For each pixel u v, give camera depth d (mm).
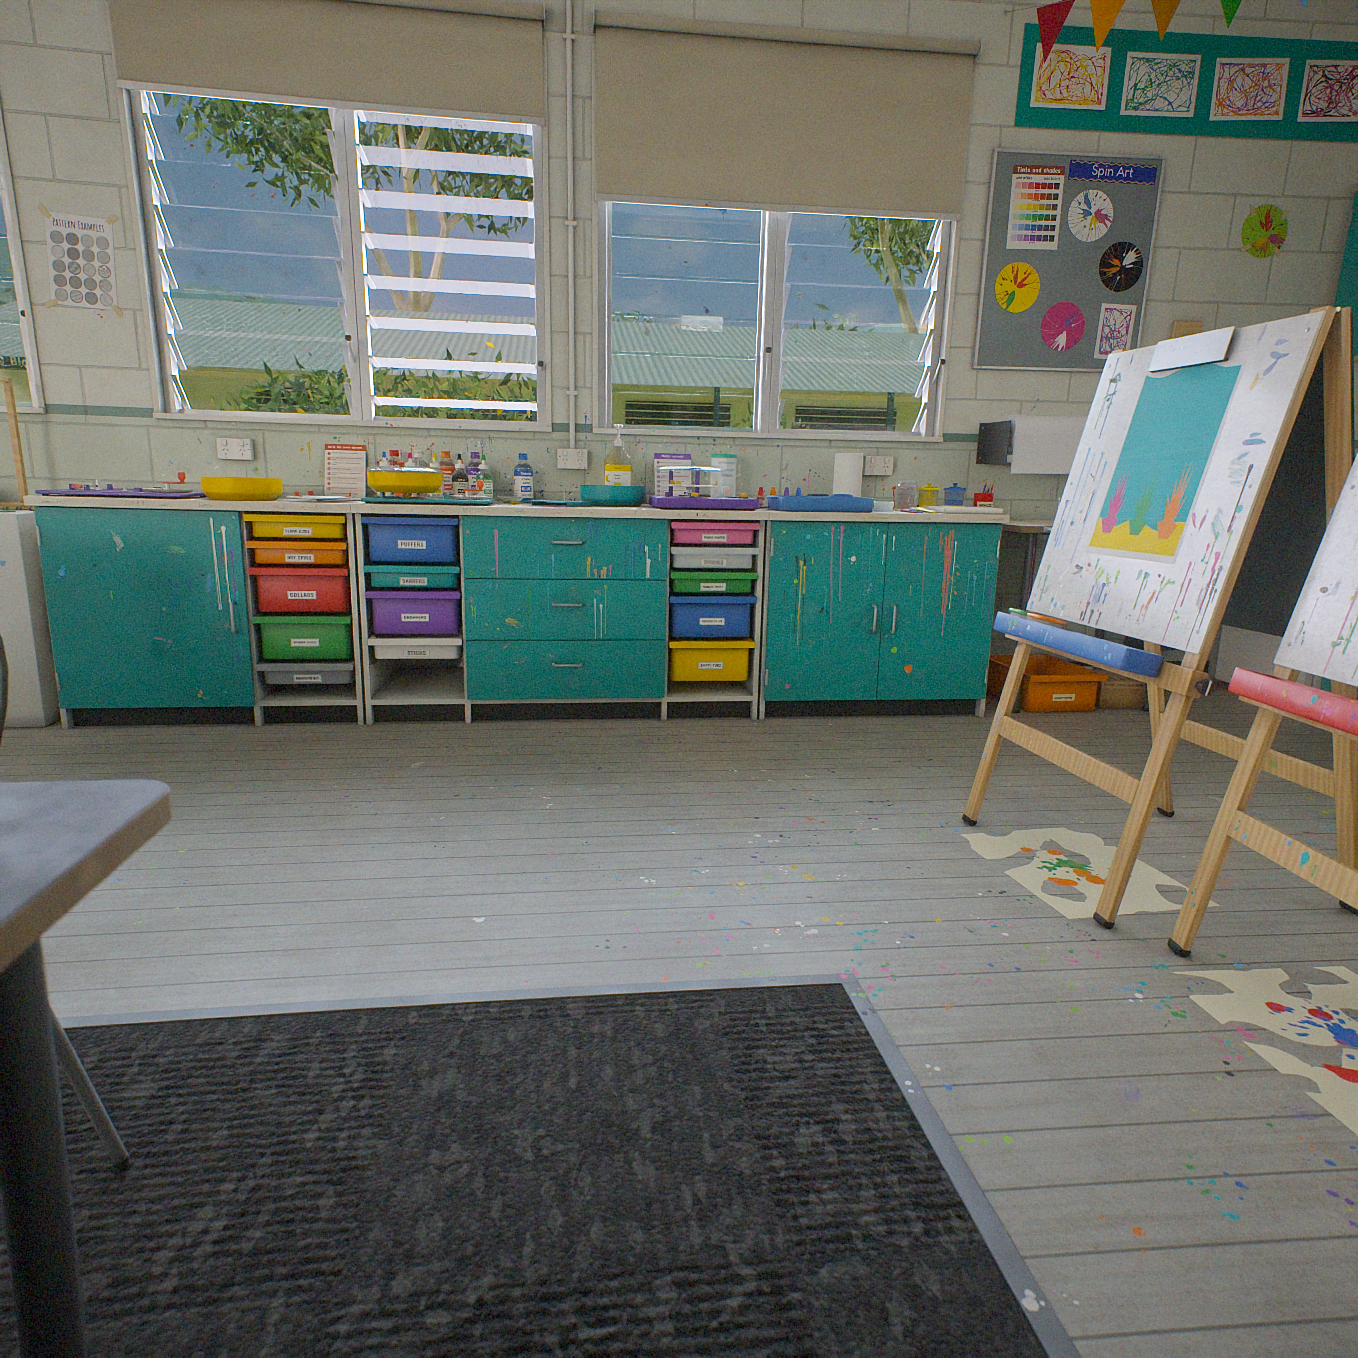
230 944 1750
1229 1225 1149
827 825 2400
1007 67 3590
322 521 3075
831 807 2531
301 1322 992
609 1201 1153
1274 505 1944
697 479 3470
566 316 3575
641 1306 1013
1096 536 2146
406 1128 1273
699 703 3430
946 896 2008
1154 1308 1033
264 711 3236
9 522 3002
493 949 1744
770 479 3806
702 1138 1263
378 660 3316
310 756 2885
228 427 3509
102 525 2991
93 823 626
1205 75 3689
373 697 3269
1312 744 3270
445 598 3178
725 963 1711
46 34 3191
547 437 3660
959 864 2176
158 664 3103
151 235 3387
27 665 3100
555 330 3580
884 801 2588
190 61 3236
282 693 3300
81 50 3211
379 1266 1058
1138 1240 1121
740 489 3800
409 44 3304
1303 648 1645
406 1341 971
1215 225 3819
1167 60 3658
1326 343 1724
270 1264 1061
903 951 1770
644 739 3142
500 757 2911
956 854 2234
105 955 1708
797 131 3522
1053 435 3736
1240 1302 1045
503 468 3664
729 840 2286
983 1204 1162
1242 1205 1181
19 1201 664
